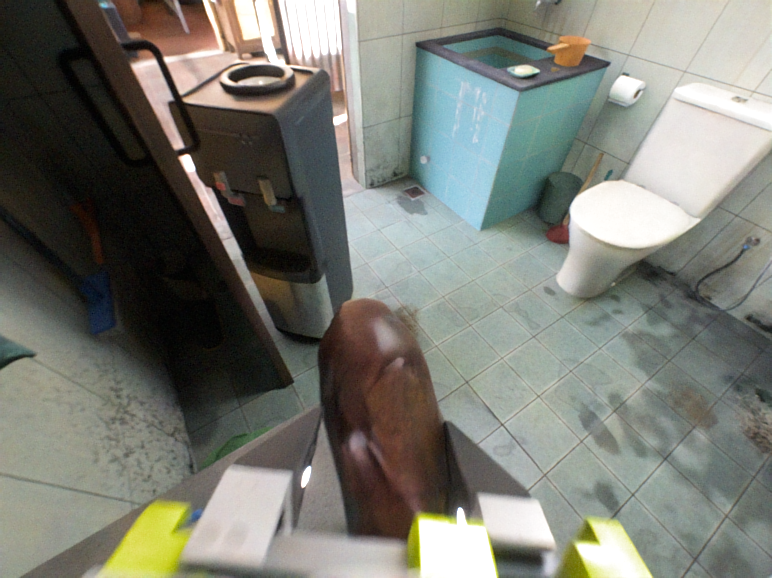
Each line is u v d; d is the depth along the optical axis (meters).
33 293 0.732
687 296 1.618
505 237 1.881
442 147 1.870
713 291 1.568
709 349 1.430
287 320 1.316
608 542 0.103
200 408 1.240
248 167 0.792
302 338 1.405
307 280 1.086
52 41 1.044
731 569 0.962
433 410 0.184
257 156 0.764
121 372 0.939
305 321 1.288
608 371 1.358
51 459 0.564
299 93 0.763
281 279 1.104
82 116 1.195
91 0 0.403
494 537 0.105
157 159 0.549
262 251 1.113
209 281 1.642
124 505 0.684
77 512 0.563
